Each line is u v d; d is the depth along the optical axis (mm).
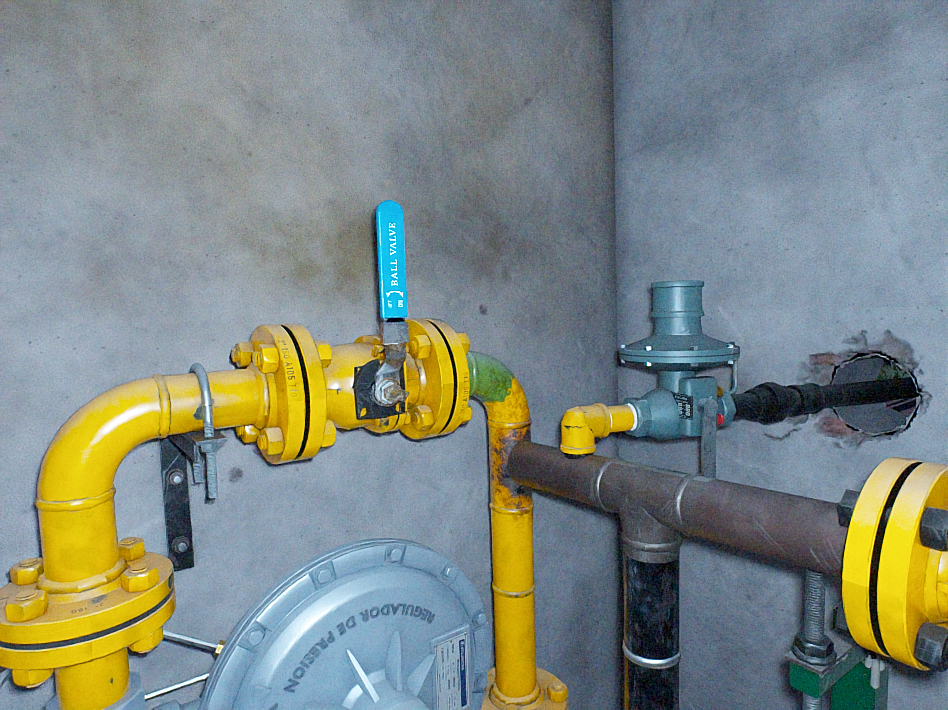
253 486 824
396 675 639
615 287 1234
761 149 968
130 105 716
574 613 1209
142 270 733
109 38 700
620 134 1199
